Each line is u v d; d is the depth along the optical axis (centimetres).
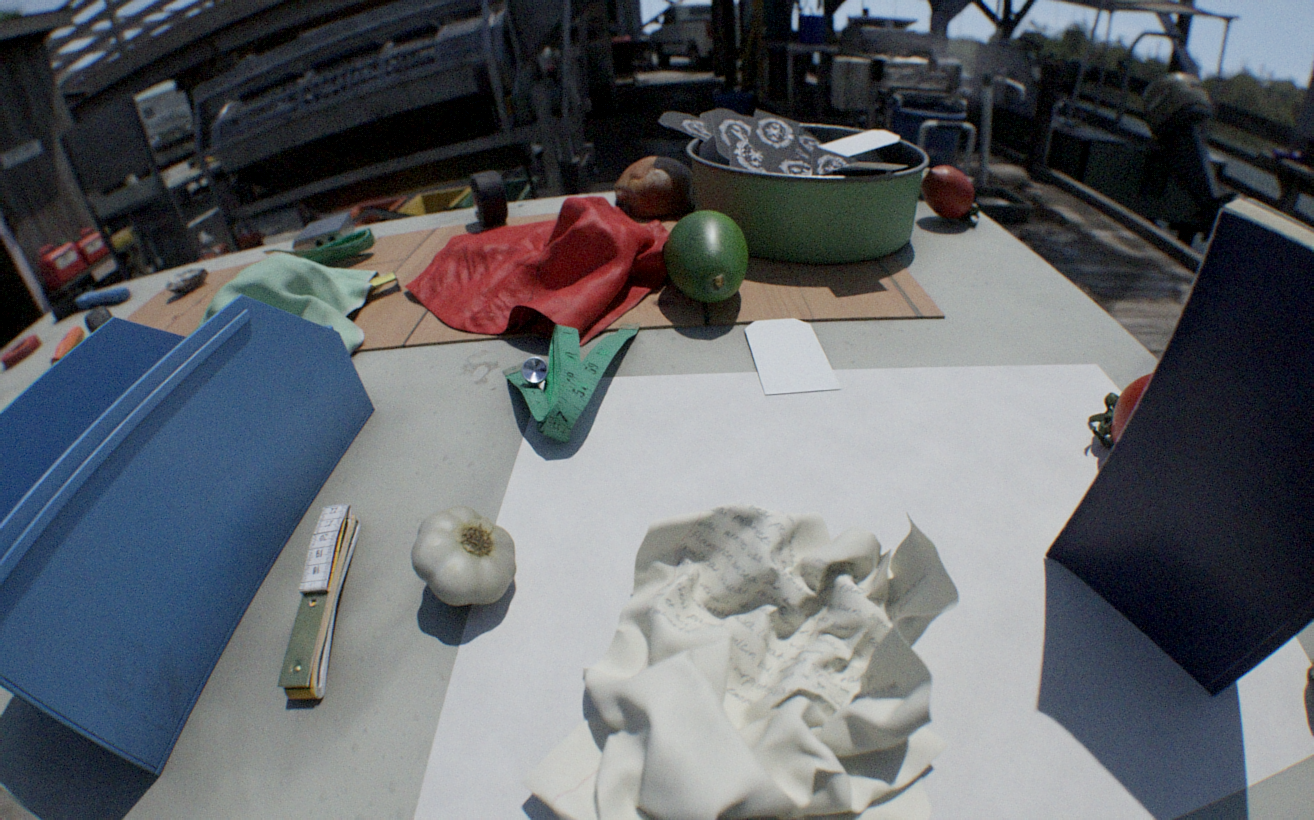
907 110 247.7
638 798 14.6
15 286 342.5
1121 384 30.8
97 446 15.7
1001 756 15.3
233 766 16.7
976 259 47.7
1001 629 19.4
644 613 21.1
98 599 15.0
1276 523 11.3
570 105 201.7
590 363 33.7
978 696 17.4
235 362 23.6
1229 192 248.5
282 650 21.5
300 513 28.3
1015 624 19.4
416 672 20.8
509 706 19.5
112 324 25.6
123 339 26.5
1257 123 330.9
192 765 16.5
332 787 16.5
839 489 27.0
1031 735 15.6
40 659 11.8
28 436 19.7
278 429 26.8
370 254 63.2
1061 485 24.9
